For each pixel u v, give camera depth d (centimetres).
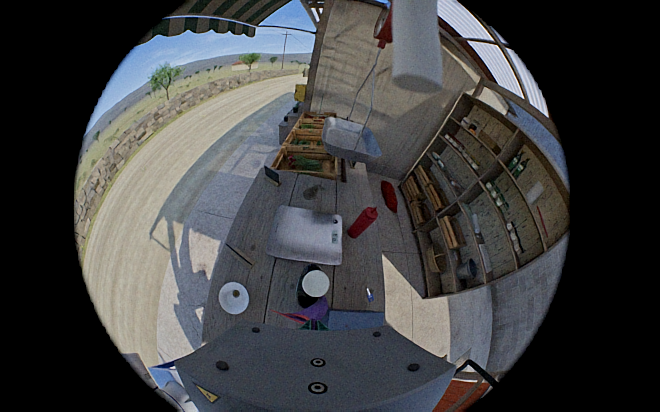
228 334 5.4
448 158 144.9
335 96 143.5
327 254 47.8
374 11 39.4
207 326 26.1
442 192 154.8
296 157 90.5
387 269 140.9
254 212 54.9
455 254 108.5
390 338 6.5
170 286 78.0
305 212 56.3
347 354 5.3
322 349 5.9
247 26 42.6
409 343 5.2
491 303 108.8
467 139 107.1
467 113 94.6
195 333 62.4
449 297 124.2
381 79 116.0
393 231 173.7
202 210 137.3
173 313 63.3
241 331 6.3
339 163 98.0
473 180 104.3
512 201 50.8
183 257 101.0
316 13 71.3
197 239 117.0
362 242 56.4
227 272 39.2
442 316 107.7
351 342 6.7
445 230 121.1
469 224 89.7
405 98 128.6
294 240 48.5
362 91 133.6
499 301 90.6
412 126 158.6
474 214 93.9
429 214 175.7
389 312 112.0
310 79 112.3
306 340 6.9
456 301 120.0
